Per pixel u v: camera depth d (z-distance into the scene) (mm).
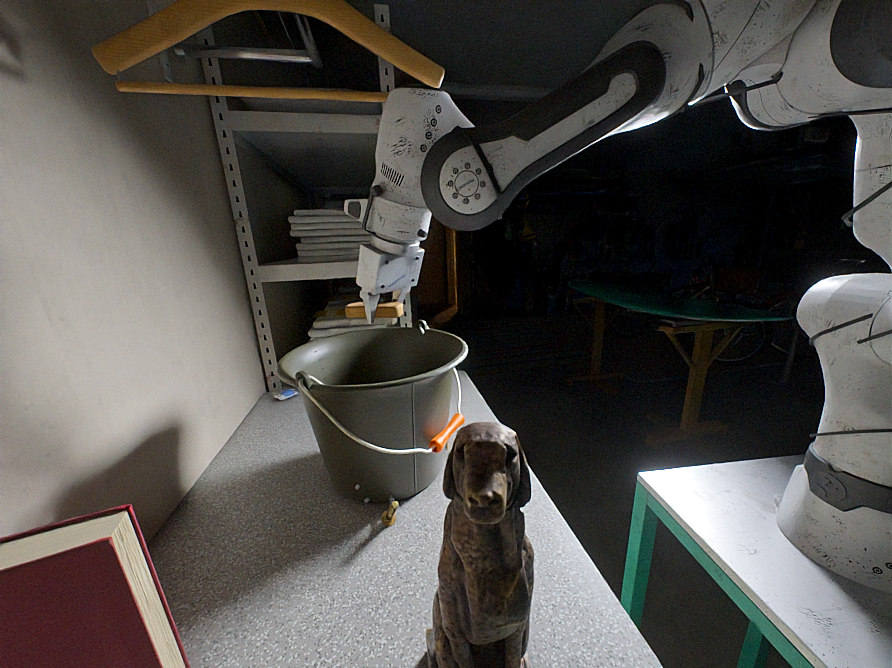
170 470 565
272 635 372
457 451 217
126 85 419
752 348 3820
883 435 402
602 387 2945
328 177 1625
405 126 391
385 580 428
